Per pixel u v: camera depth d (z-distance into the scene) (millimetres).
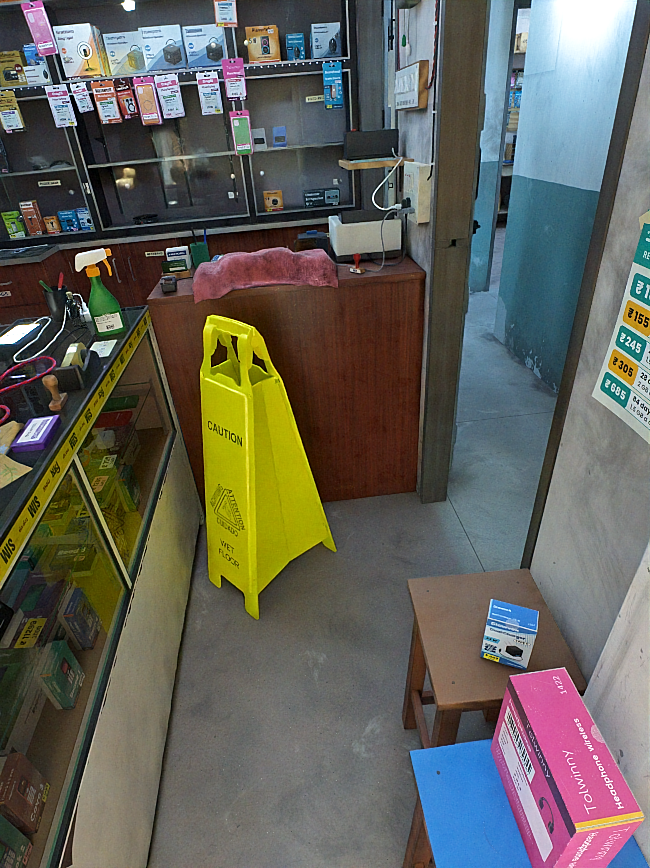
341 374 1797
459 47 1232
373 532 1951
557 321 2675
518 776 625
